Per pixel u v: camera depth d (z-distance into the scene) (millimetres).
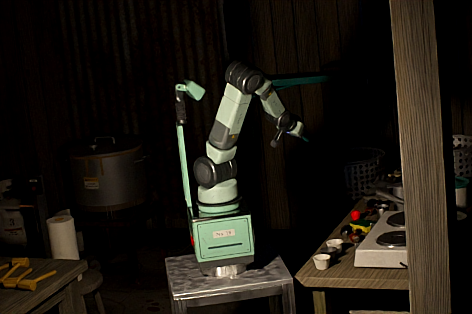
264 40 6385
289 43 6332
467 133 6073
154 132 6798
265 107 3714
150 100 6748
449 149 3183
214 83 6561
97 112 6931
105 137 6169
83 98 6935
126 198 6073
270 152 6563
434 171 3148
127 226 6028
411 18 3051
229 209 3662
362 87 6236
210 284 3661
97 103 6911
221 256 3670
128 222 6019
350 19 6151
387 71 6155
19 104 7152
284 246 6499
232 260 3683
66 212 6960
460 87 6036
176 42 6578
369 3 6088
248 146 6134
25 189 6941
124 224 6032
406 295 3970
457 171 4465
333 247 3864
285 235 6624
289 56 6354
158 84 6696
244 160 6077
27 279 3919
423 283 3254
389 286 3593
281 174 6574
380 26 6100
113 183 6027
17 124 7201
